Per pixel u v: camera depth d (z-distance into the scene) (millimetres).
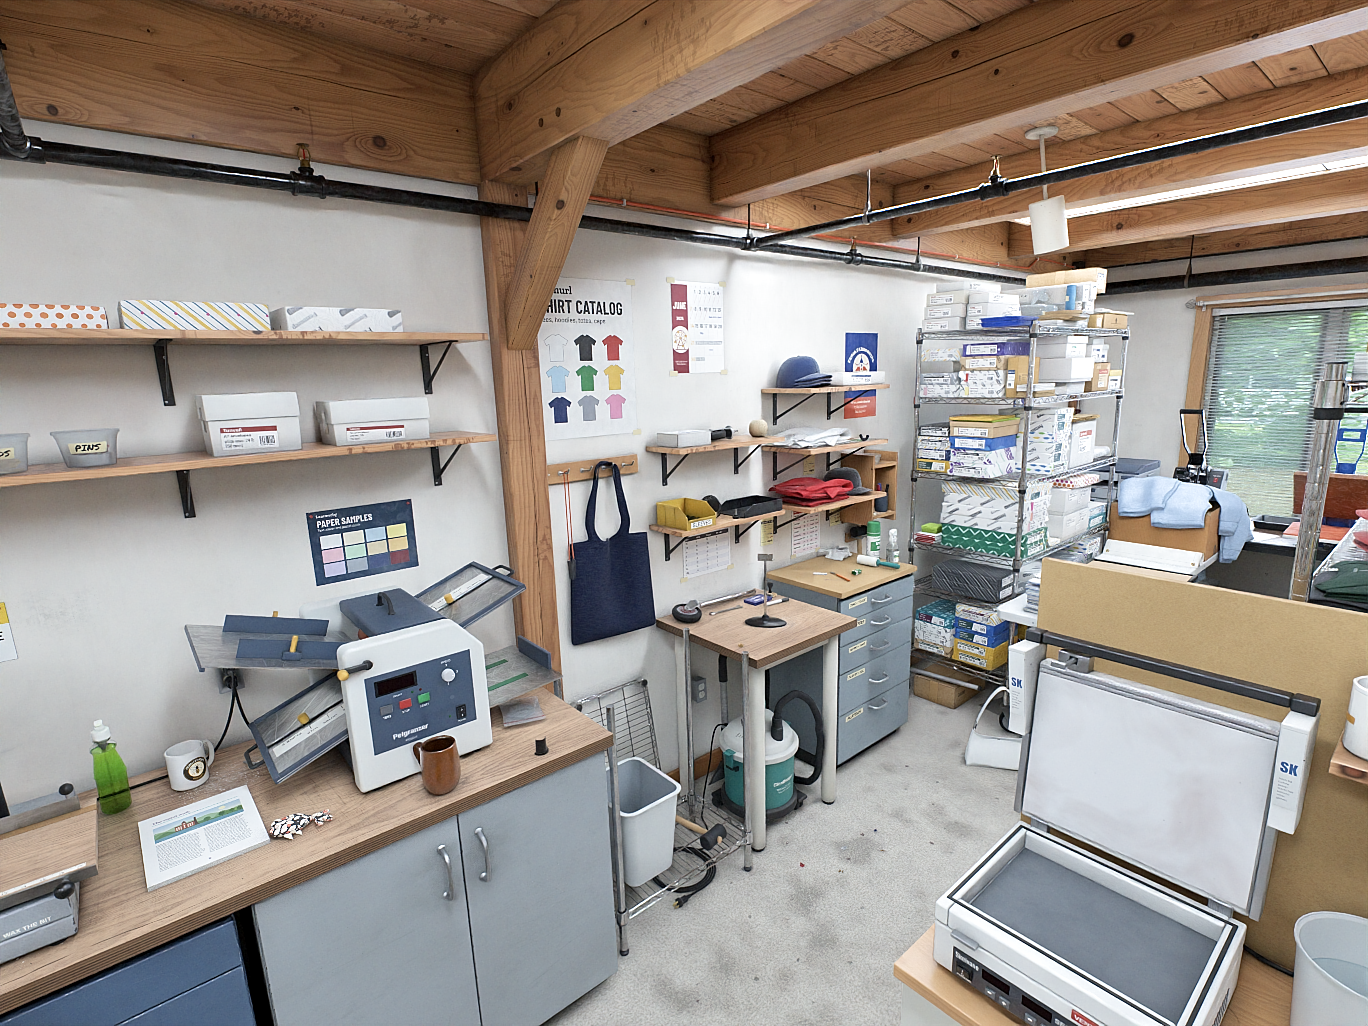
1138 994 941
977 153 2978
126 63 1557
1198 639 1108
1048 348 3373
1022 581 3544
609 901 1998
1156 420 4957
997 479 3290
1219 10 1467
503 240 2151
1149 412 4982
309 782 1714
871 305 3531
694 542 2953
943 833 2734
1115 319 3663
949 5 1743
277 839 1501
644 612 2726
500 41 1858
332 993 1502
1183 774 1064
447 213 2096
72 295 1575
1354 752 907
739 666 3257
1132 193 2745
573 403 2472
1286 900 1070
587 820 1902
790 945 2223
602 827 1941
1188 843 1065
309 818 1542
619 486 2600
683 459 2684
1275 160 2360
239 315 1589
